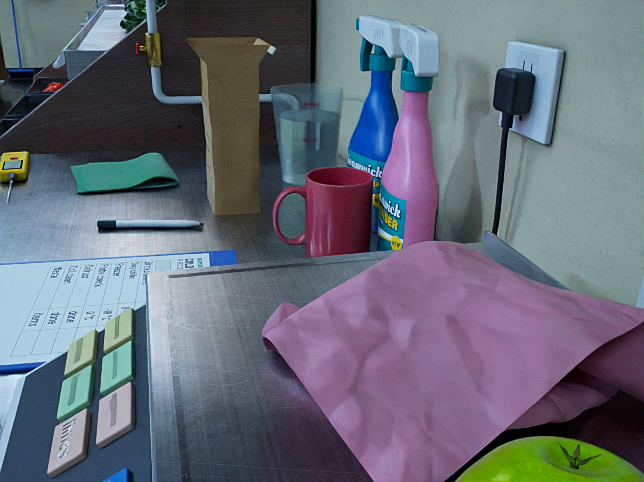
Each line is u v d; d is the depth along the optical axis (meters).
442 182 0.821
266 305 0.420
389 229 0.713
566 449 0.201
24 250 0.790
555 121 0.584
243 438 0.300
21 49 7.770
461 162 0.767
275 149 1.264
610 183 0.521
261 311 0.413
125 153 1.217
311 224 0.767
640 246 0.494
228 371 0.350
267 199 0.984
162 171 1.044
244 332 0.388
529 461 0.187
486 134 0.705
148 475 0.308
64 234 0.840
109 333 0.444
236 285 0.446
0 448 0.397
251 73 0.855
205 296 0.430
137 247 0.805
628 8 0.486
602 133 0.525
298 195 1.005
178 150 1.244
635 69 0.484
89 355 0.431
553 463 0.190
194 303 0.421
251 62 0.850
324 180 0.806
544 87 0.581
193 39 0.917
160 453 0.290
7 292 0.679
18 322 0.622
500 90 0.607
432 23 0.812
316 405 0.324
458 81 0.758
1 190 1.001
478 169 0.728
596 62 0.525
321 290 0.441
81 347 0.447
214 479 0.275
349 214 0.746
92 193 0.996
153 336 0.382
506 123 0.614
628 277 0.509
